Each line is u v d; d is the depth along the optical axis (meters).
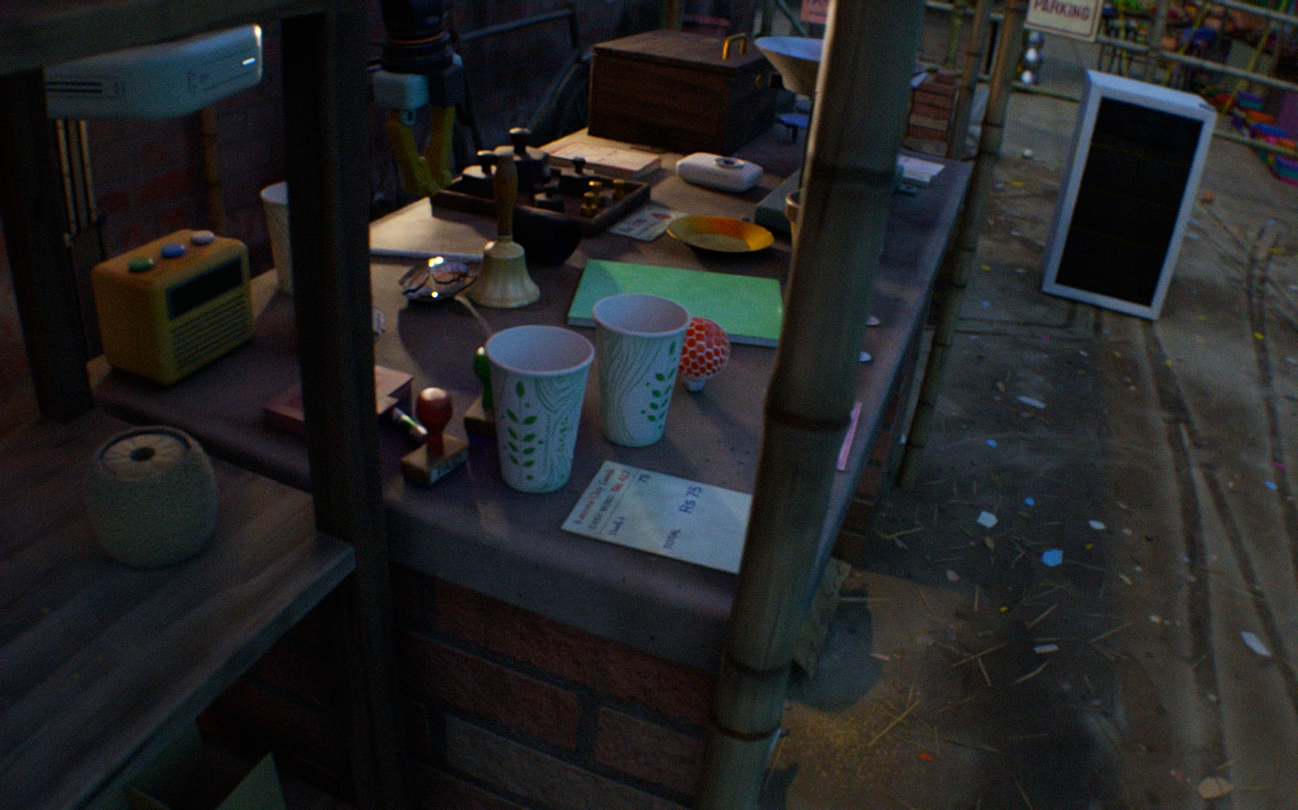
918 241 1.382
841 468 0.810
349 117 0.507
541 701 0.774
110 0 0.351
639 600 0.657
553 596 0.685
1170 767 1.598
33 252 0.641
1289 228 5.416
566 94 3.261
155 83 0.928
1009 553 2.159
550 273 1.130
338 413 0.581
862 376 0.972
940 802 1.515
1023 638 1.900
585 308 1.025
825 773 1.558
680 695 0.711
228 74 1.032
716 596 0.653
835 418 0.489
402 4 0.828
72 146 1.047
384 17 0.847
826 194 0.438
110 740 0.456
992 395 2.869
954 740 1.642
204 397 0.810
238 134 2.321
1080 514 2.329
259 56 1.100
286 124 0.504
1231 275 4.303
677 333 0.760
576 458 0.788
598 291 1.069
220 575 0.584
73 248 1.084
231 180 2.349
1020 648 1.872
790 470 0.507
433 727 0.849
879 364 1.001
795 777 1.546
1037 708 1.723
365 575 0.647
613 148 1.668
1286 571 2.172
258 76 1.111
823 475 0.509
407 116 0.881
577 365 0.740
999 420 2.731
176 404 0.794
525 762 0.819
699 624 0.647
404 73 0.859
